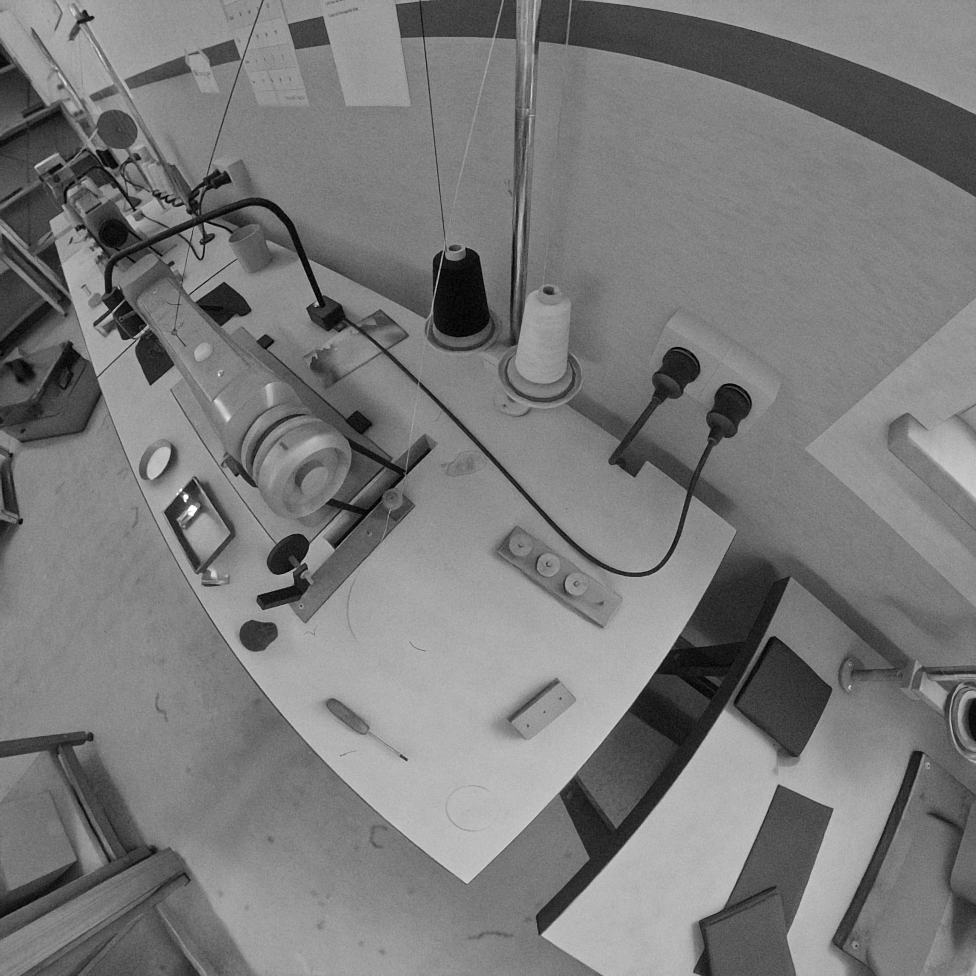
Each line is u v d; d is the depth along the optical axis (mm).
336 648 419
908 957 179
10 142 1305
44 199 1677
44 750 732
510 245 451
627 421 567
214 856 794
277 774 936
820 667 382
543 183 344
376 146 426
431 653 418
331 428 307
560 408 545
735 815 317
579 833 476
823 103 141
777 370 323
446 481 503
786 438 370
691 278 324
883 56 104
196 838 813
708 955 237
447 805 344
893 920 212
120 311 421
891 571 346
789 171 187
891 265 179
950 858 213
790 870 276
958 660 320
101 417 1550
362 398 560
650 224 308
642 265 352
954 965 159
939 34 82
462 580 452
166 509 475
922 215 144
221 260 777
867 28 100
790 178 191
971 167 109
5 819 536
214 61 424
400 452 521
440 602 442
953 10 73
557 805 912
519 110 200
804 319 265
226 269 753
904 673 281
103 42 558
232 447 295
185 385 594
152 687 1022
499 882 808
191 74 486
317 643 420
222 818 854
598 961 254
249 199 383
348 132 428
